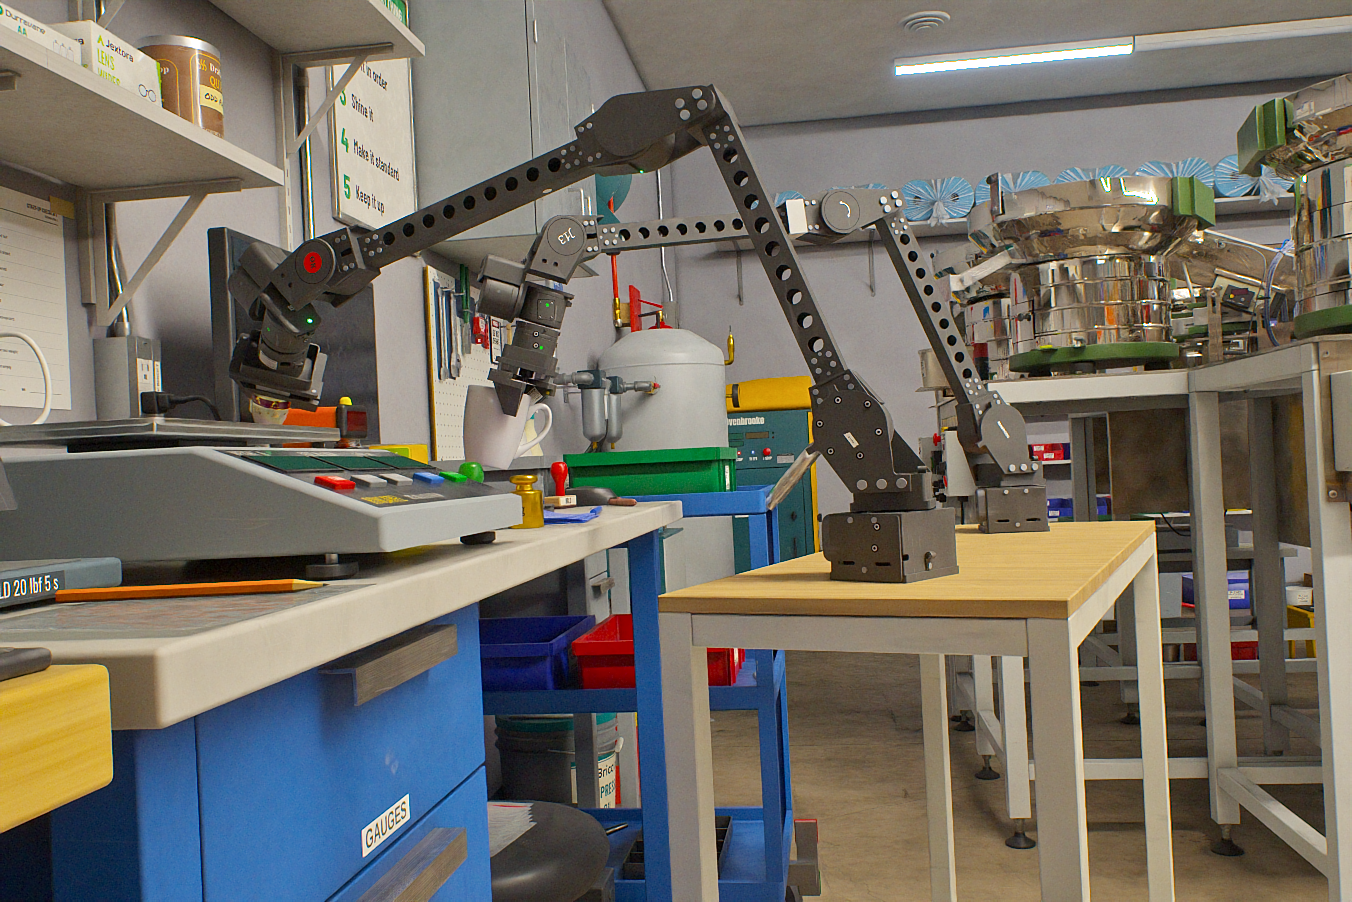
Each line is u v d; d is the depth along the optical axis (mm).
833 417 1125
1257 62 6423
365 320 1979
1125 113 6867
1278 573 3255
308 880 649
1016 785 2771
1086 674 3906
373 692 692
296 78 2066
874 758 3650
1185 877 2529
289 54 1974
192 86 1361
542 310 1488
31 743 372
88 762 399
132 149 1277
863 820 3034
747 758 3727
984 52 6012
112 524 734
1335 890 2026
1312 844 2134
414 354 2587
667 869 1898
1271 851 2662
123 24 1555
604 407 3718
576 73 3039
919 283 1660
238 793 579
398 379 2484
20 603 615
